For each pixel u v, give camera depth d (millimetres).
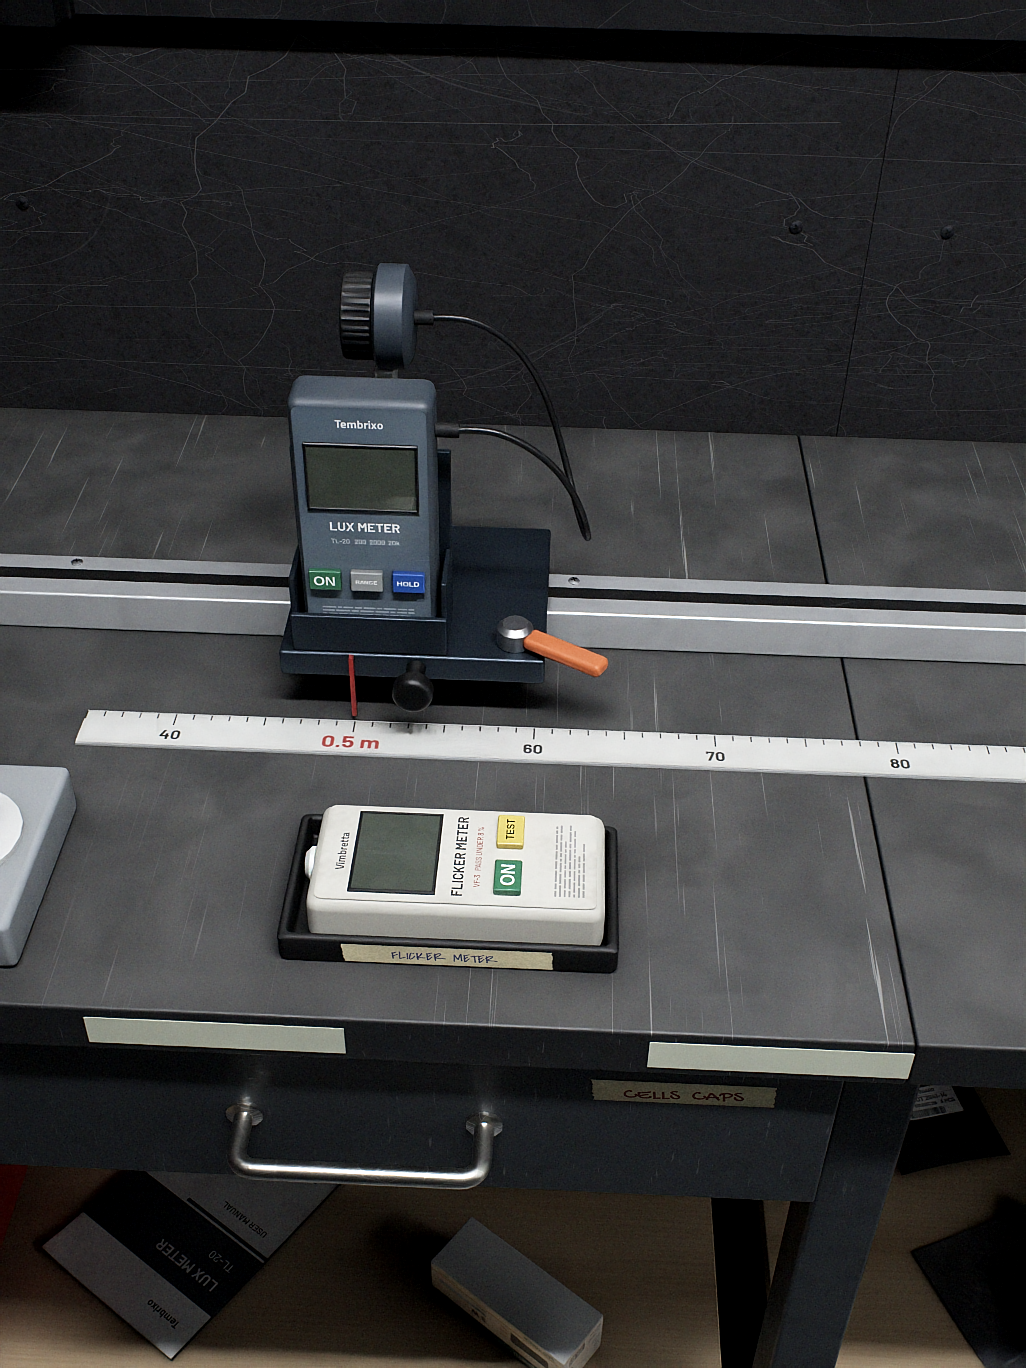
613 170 1005
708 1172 785
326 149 1005
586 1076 738
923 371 1087
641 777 827
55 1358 1167
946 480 1064
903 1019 704
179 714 859
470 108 984
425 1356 1172
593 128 988
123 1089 761
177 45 967
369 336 786
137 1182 1278
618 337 1081
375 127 994
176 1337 1176
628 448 1090
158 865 772
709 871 774
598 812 806
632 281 1054
